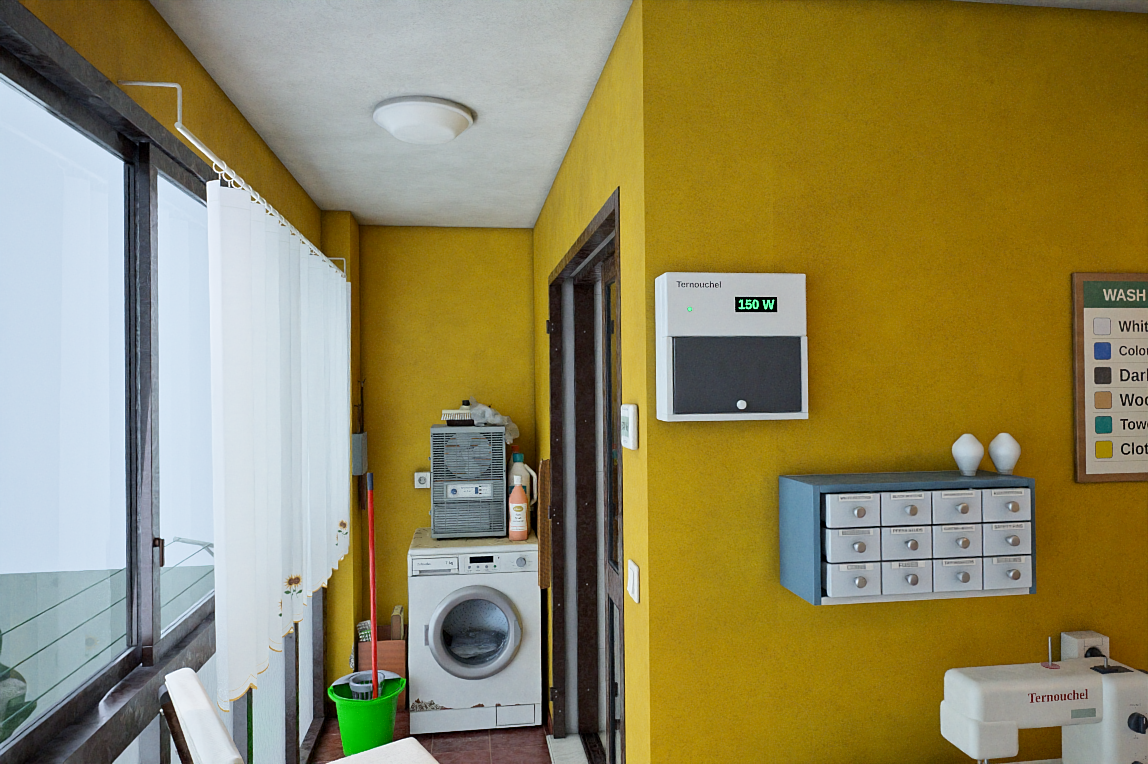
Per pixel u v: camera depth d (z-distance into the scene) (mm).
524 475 3725
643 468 1622
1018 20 1716
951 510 1489
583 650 3365
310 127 2482
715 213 1614
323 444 2820
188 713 1350
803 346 1549
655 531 1591
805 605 1635
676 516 1597
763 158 1630
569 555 3384
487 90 2185
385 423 4006
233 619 1829
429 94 2211
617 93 1857
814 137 1647
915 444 1673
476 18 1755
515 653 3455
